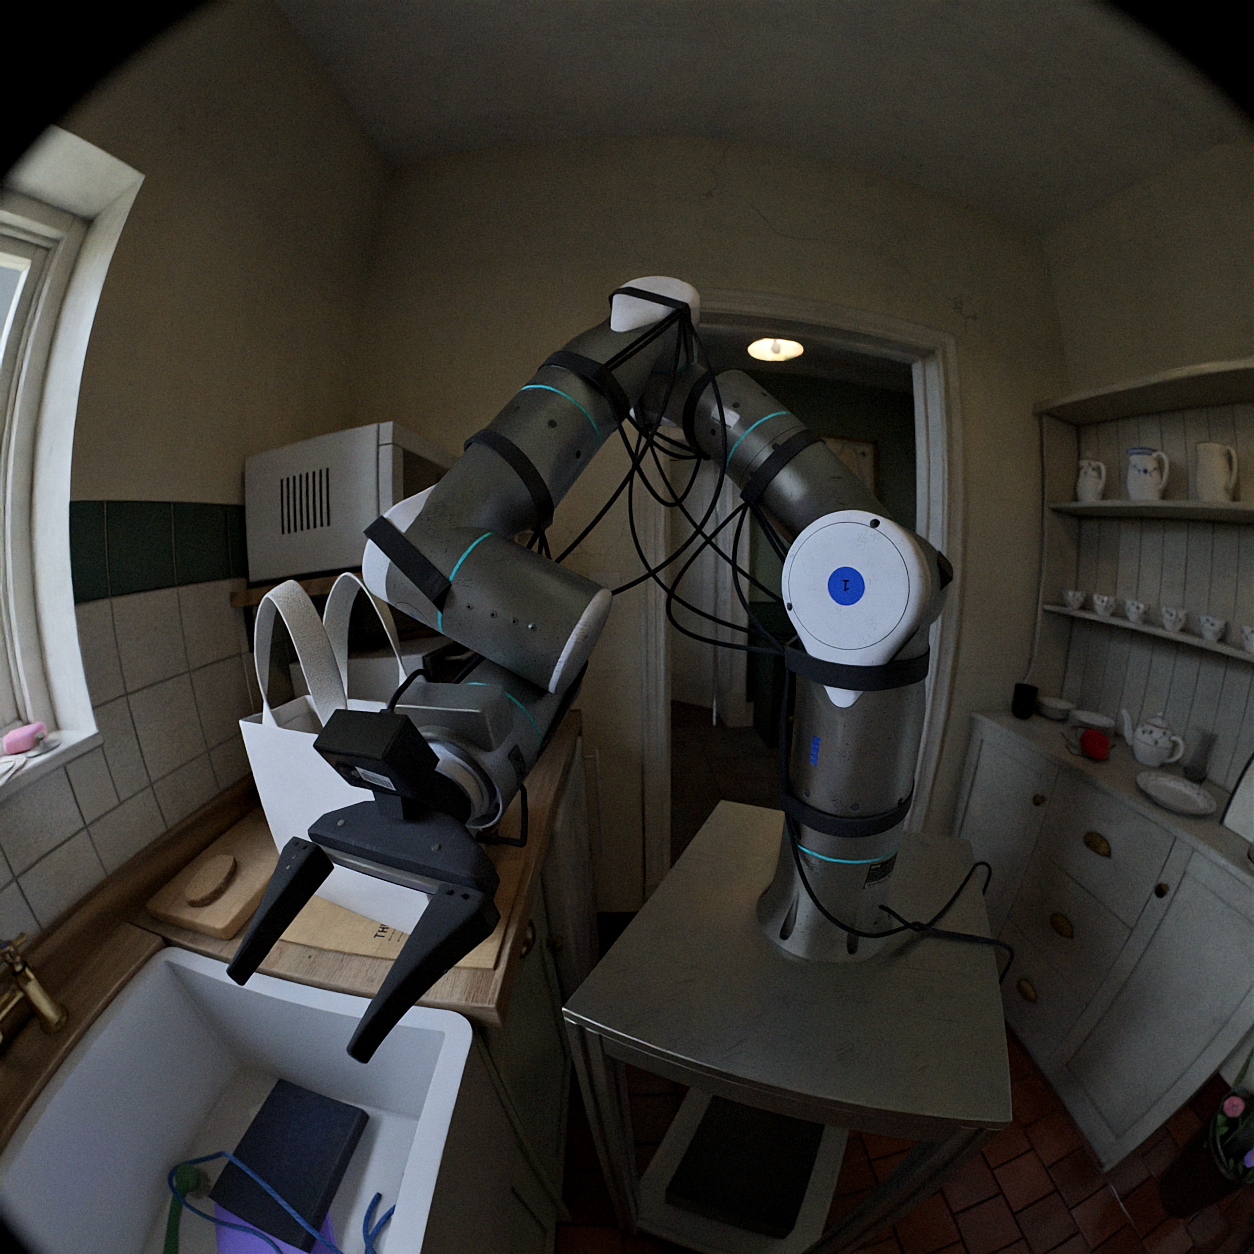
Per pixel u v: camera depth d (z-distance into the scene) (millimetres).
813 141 791
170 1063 292
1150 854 677
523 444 369
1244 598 606
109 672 416
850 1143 827
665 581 1261
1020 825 1157
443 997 406
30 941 201
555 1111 768
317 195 562
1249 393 395
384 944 462
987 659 1388
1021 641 1377
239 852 559
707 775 3016
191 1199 181
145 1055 259
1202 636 743
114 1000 258
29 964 166
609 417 424
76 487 302
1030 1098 792
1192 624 797
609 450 1161
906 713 364
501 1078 480
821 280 1023
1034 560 1296
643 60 502
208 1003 374
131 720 462
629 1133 483
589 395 396
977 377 1113
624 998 396
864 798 386
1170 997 524
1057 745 1071
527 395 381
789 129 754
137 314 292
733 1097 327
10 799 220
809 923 436
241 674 742
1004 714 1347
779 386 3150
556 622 350
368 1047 173
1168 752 834
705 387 458
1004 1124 219
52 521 295
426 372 1054
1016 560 1294
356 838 273
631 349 414
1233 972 382
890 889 529
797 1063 317
